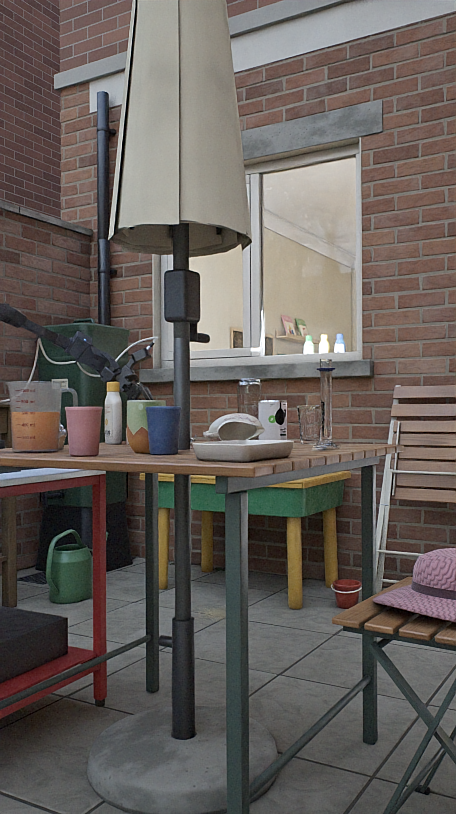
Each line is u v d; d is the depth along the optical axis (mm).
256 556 3656
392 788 1555
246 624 1201
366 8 3360
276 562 3598
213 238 1762
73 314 4079
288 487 2919
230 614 1193
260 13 3613
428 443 3082
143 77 1555
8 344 3664
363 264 3371
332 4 3430
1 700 1683
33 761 1682
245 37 3685
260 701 2025
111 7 4127
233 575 1190
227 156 1561
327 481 3104
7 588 2991
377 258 3334
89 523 3606
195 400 3838
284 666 2301
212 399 3785
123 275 4087
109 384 1897
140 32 1578
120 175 1625
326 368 1663
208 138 1534
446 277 3176
